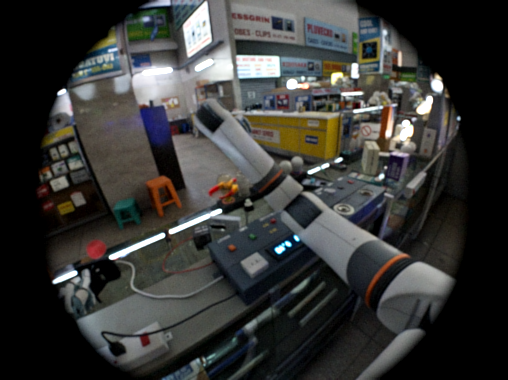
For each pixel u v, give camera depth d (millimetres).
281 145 4252
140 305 421
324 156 3426
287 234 518
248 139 417
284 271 444
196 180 3692
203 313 398
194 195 3120
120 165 2478
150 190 2719
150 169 2734
